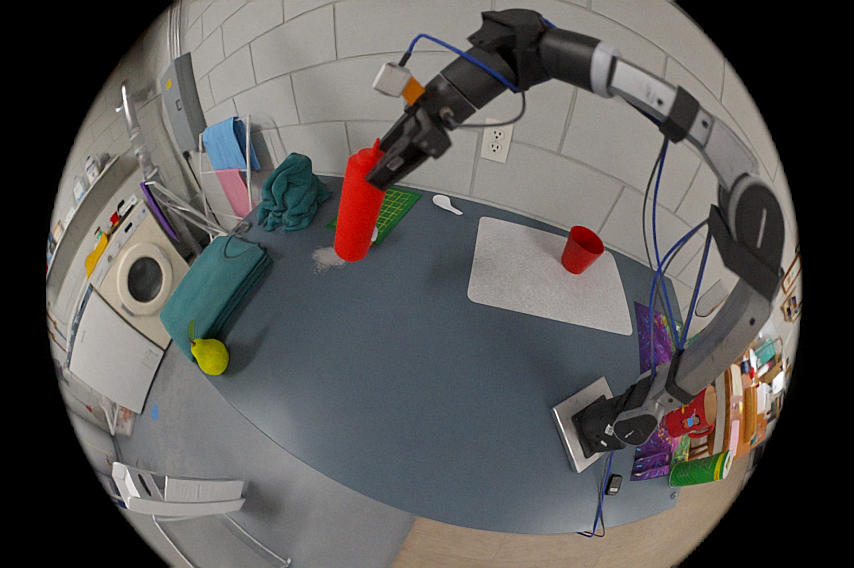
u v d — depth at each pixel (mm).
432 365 393
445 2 245
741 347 52
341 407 344
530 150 491
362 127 592
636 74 67
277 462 819
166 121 660
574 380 366
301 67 444
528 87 167
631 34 125
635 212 463
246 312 440
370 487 268
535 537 595
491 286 488
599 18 141
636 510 167
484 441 315
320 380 369
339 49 390
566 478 259
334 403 347
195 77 417
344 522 676
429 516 241
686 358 131
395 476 282
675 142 85
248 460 787
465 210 643
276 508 654
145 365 810
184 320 378
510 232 591
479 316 449
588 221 564
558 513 220
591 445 269
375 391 364
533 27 96
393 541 632
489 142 514
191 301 410
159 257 896
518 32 103
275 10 243
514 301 467
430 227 596
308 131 644
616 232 540
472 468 289
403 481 277
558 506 229
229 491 551
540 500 243
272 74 464
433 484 275
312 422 324
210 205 1337
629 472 233
